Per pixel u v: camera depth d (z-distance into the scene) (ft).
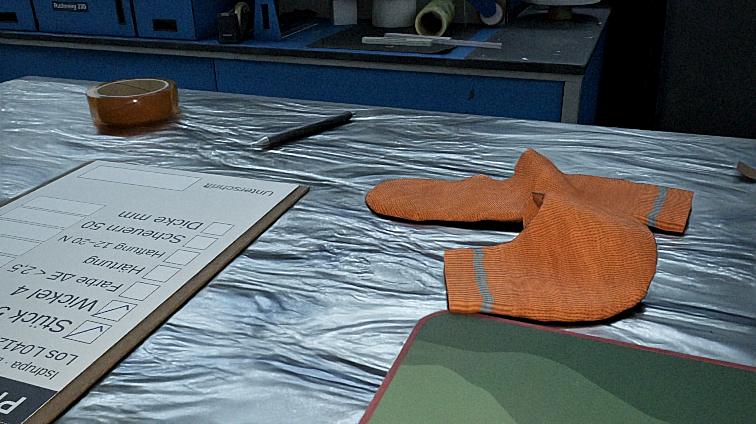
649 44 9.314
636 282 1.269
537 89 6.216
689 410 0.991
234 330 1.222
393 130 2.275
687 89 7.786
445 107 6.628
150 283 1.357
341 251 1.491
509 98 6.350
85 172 1.940
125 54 7.960
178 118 2.462
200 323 1.245
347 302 1.300
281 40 7.326
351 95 6.963
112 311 1.266
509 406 1.007
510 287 1.289
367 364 1.123
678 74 7.749
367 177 1.890
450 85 6.516
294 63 7.061
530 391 1.037
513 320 1.213
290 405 1.035
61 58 8.362
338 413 1.017
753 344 1.149
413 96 6.708
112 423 1.008
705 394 1.022
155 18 7.552
